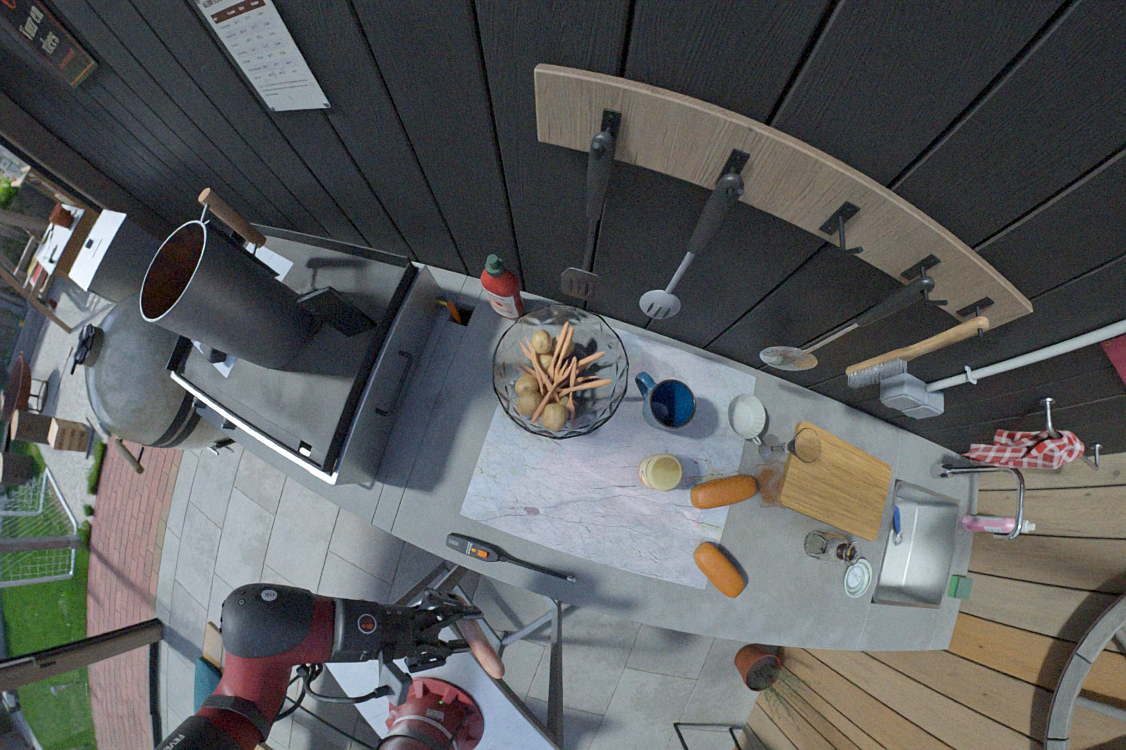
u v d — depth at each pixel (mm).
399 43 251
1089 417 248
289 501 1470
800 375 673
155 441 679
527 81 279
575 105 277
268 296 466
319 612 292
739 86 219
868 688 736
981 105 115
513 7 205
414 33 239
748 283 470
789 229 344
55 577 963
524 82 281
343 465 528
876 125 187
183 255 373
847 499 634
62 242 978
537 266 644
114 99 285
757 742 1054
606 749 1192
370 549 1431
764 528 639
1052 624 272
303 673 258
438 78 292
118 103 299
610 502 652
